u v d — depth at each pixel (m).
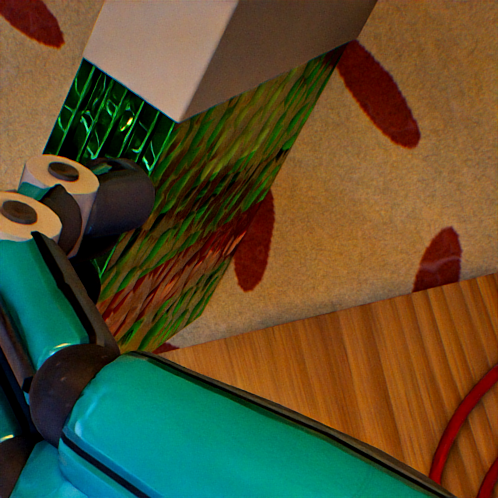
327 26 0.306
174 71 0.255
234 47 0.259
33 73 0.377
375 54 0.336
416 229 0.349
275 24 0.272
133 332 0.329
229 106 0.283
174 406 0.121
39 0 0.368
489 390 0.357
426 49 0.330
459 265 0.348
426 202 0.345
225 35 0.251
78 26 0.366
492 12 0.321
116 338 0.319
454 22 0.325
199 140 0.280
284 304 0.372
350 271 0.361
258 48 0.272
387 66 0.336
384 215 0.351
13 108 0.384
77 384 0.125
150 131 0.264
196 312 0.374
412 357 0.363
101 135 0.268
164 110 0.259
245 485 0.117
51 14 0.368
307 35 0.297
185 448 0.119
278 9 0.268
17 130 0.386
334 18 0.307
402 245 0.352
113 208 0.159
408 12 0.329
